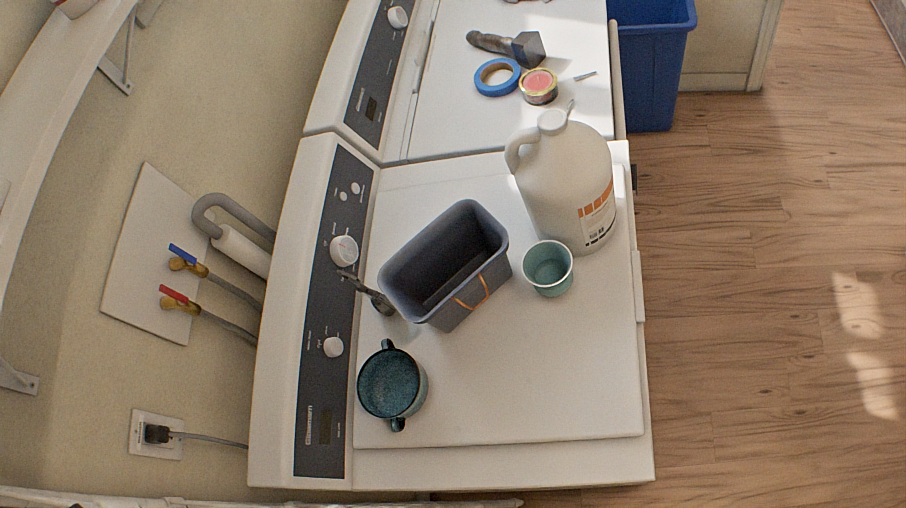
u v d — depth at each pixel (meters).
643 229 1.968
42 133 0.255
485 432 0.829
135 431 0.549
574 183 0.707
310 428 0.748
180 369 0.664
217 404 0.751
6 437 0.329
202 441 0.702
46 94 0.272
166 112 0.599
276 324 0.745
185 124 0.649
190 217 0.680
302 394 0.743
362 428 0.829
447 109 1.041
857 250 1.947
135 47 0.500
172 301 0.615
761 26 1.795
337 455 0.798
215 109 0.722
